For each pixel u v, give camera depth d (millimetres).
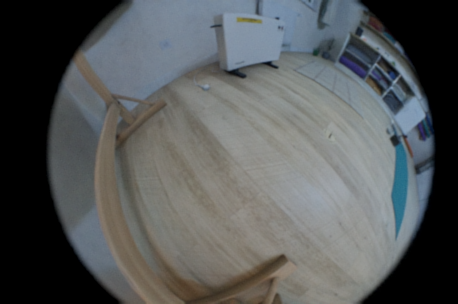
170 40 368
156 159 356
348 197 273
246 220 273
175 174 332
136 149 378
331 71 868
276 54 591
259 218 275
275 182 320
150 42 285
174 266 185
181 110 465
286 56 909
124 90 393
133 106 533
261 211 284
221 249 232
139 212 260
